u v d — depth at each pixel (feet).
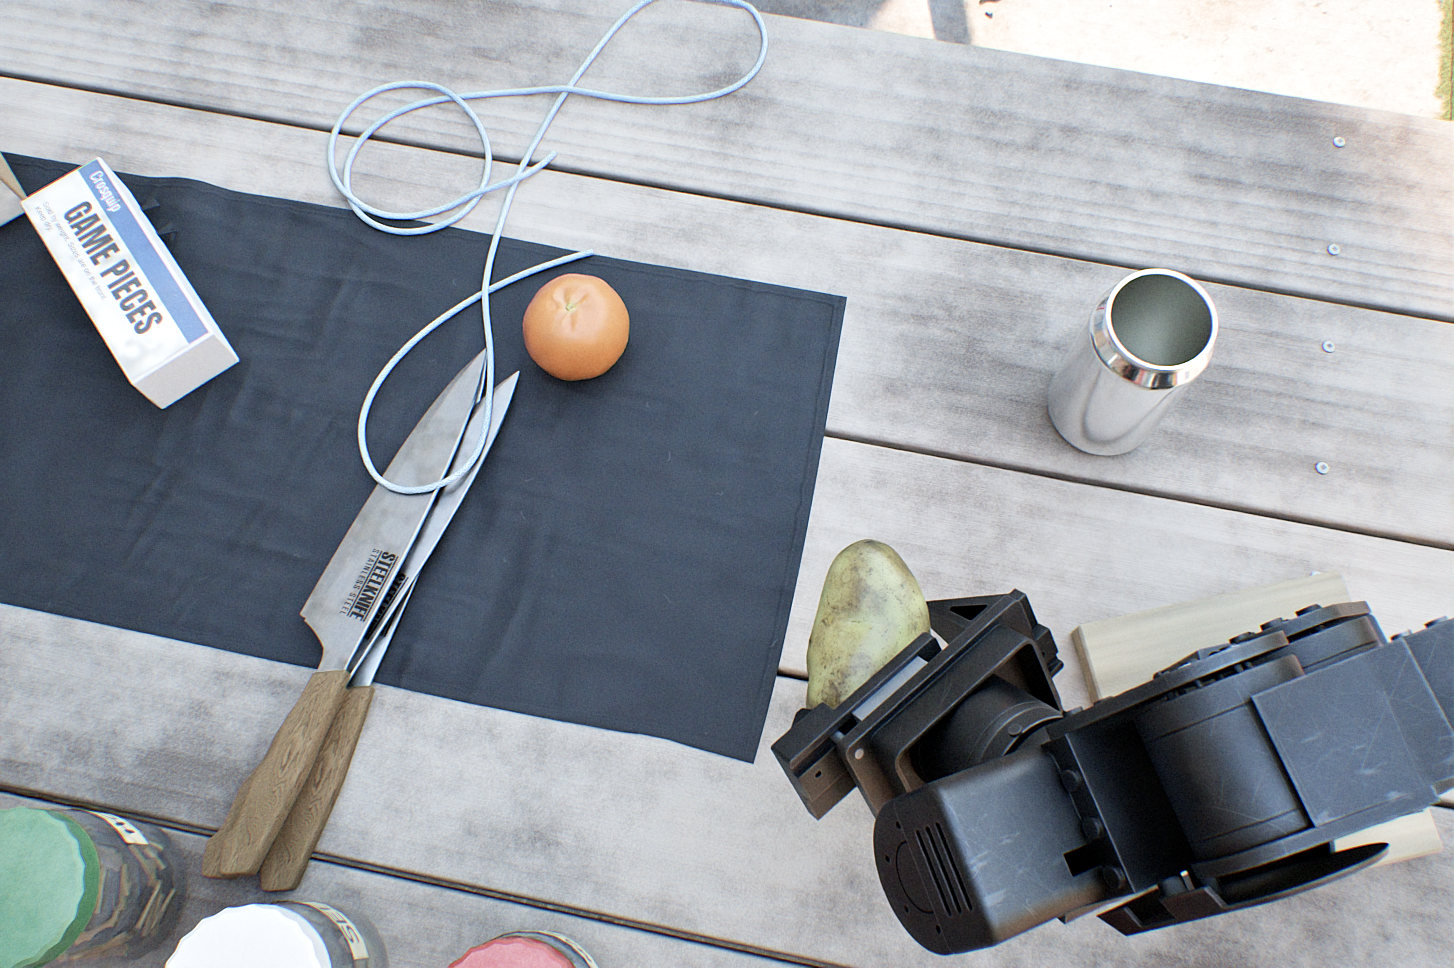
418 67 2.735
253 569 2.373
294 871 2.163
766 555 2.368
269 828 2.104
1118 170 2.628
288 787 2.129
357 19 2.778
